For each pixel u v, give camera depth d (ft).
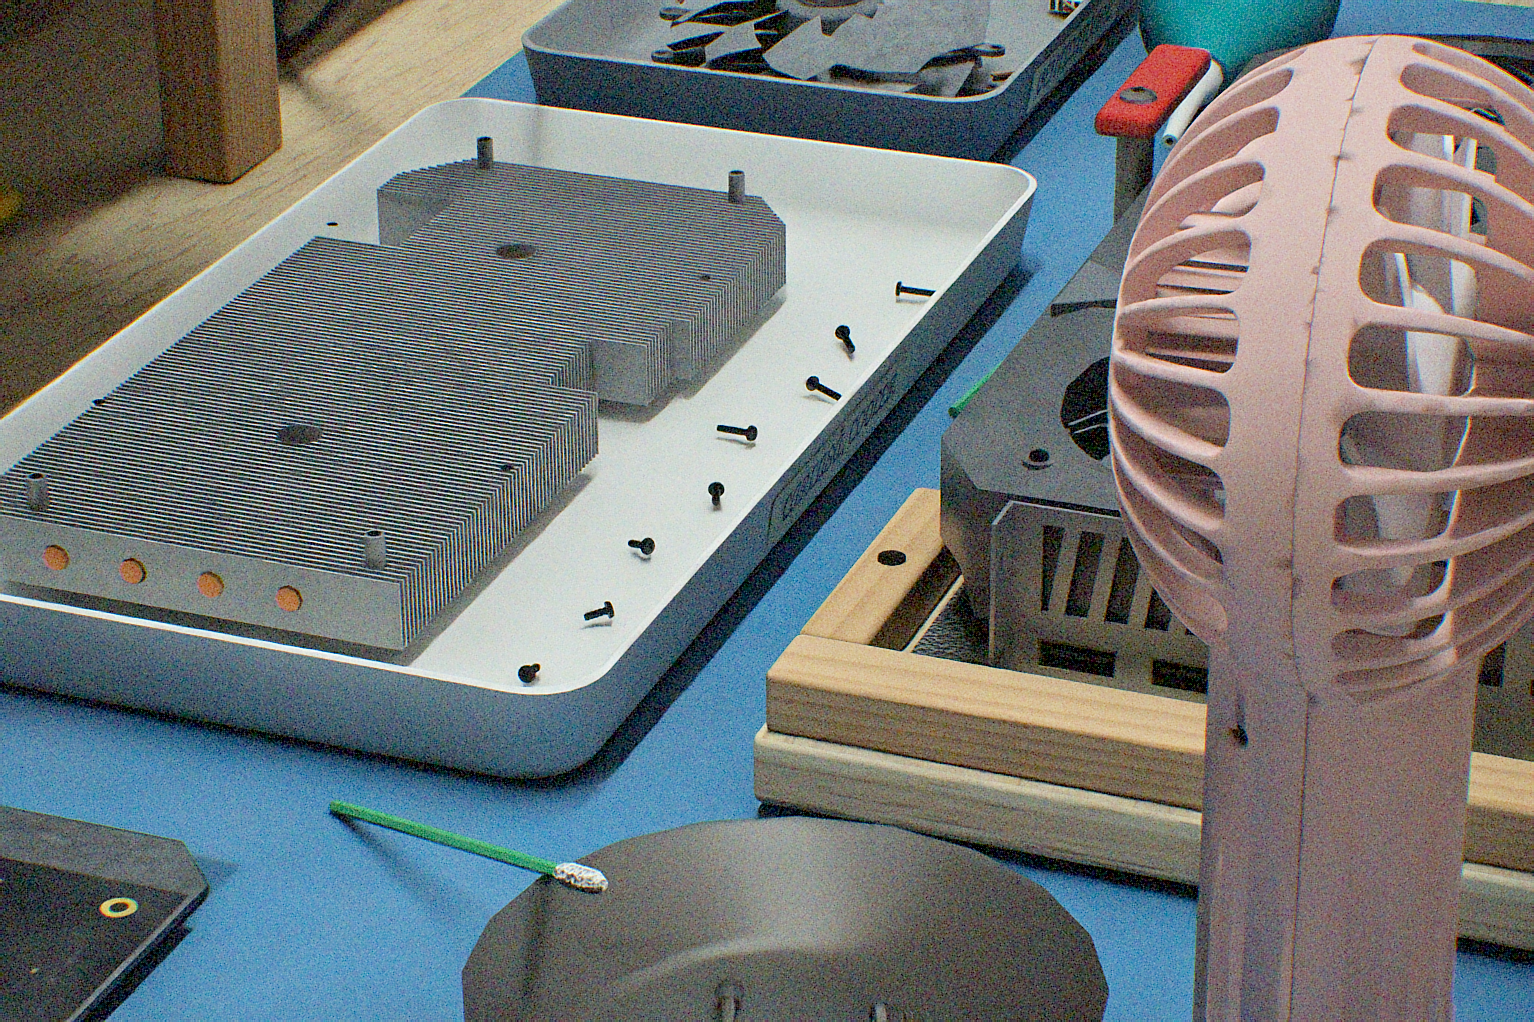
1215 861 1.849
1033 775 2.360
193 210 3.411
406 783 2.487
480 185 3.232
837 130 3.446
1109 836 2.349
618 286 3.032
